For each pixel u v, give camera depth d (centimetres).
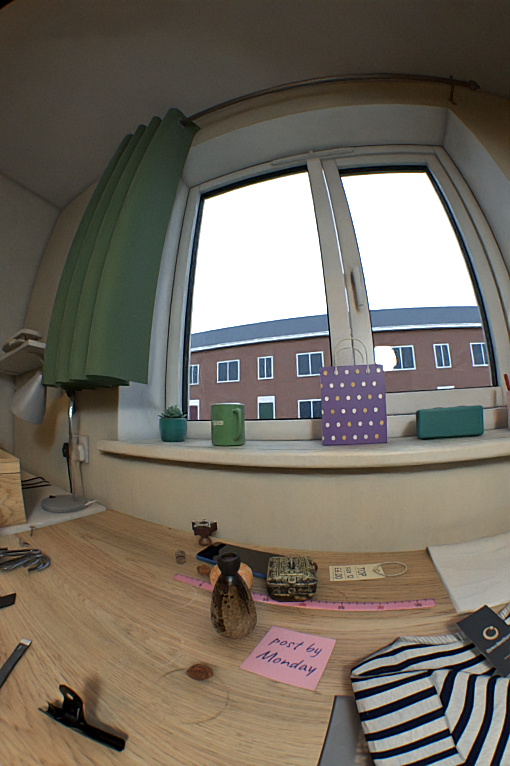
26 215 90.3
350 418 53.4
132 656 14.7
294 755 5.4
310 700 11.2
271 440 73.6
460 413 46.7
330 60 45.3
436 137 58.2
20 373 94.4
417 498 41.2
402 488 42.4
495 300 56.4
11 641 8.9
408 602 22.8
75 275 55.9
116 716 6.7
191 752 5.1
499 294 55.9
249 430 75.8
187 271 91.6
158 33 25.7
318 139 72.7
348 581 30.7
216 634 20.5
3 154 50.1
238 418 55.6
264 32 32.7
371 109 53.9
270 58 46.4
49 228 109.5
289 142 75.3
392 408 64.8
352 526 44.5
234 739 7.0
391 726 5.8
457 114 40.5
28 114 37.3
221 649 18.1
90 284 53.0
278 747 6.2
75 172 89.3
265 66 50.7
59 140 63.2
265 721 9.0
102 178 64.7
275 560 32.2
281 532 48.7
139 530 48.2
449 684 7.9
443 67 31.7
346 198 76.8
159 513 58.6
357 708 9.4
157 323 83.9
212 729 7.8
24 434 90.4
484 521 35.6
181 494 57.0
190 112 72.8
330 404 54.8
